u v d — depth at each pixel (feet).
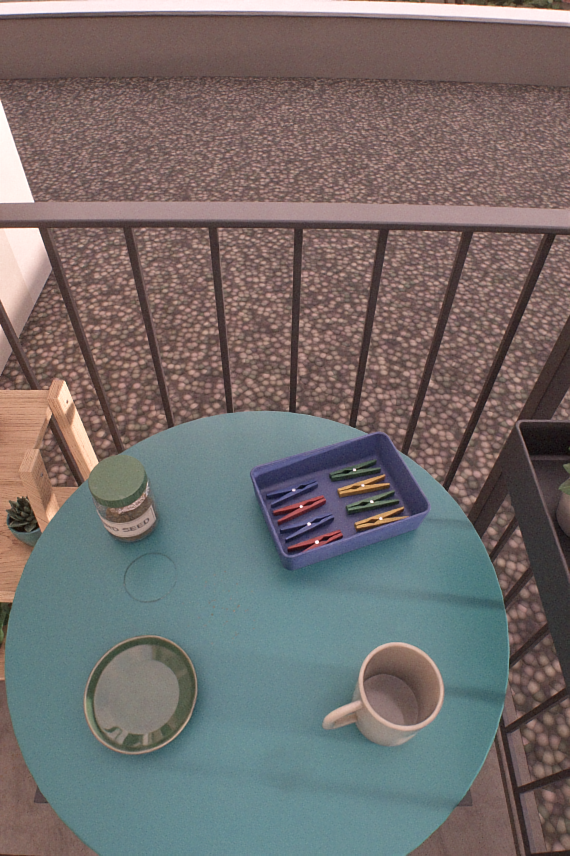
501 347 2.866
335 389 6.194
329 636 2.057
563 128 11.346
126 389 6.157
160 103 11.873
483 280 7.616
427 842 3.500
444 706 1.898
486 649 2.028
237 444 2.651
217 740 1.821
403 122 11.309
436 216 2.287
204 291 7.358
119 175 9.573
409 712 1.867
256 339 6.732
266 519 2.269
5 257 6.335
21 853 3.419
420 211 2.312
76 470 3.717
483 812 3.611
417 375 6.358
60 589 2.161
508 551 4.902
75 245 8.080
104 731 1.793
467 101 12.232
